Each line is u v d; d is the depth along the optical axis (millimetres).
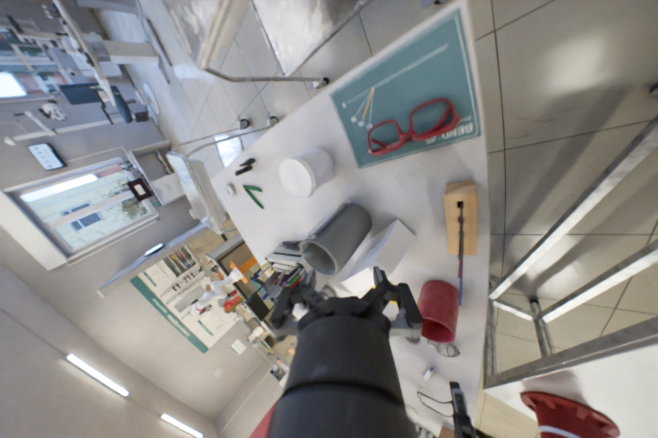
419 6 591
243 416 3719
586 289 610
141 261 2561
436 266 341
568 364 376
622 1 351
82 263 2566
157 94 2601
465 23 158
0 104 1960
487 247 262
